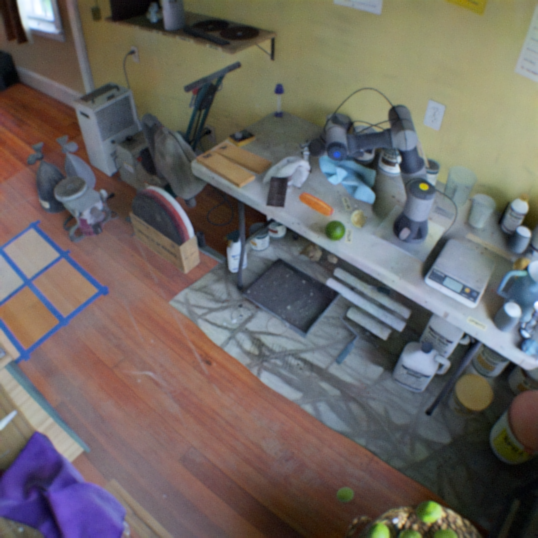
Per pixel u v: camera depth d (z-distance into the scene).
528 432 1.571
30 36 3.211
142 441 1.803
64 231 2.607
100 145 2.712
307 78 1.939
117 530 0.874
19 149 3.224
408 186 1.465
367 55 1.669
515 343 1.281
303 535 1.571
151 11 1.951
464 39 1.366
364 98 1.815
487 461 1.744
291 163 1.667
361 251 1.516
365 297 2.318
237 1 1.883
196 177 2.093
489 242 1.561
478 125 1.547
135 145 2.597
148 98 2.845
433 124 1.672
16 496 0.870
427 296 1.396
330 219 1.615
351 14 1.587
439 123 1.651
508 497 1.562
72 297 2.285
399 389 1.981
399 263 1.484
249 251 2.510
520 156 1.502
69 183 2.442
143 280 2.369
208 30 1.864
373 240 1.551
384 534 1.073
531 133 1.416
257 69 2.092
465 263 1.444
